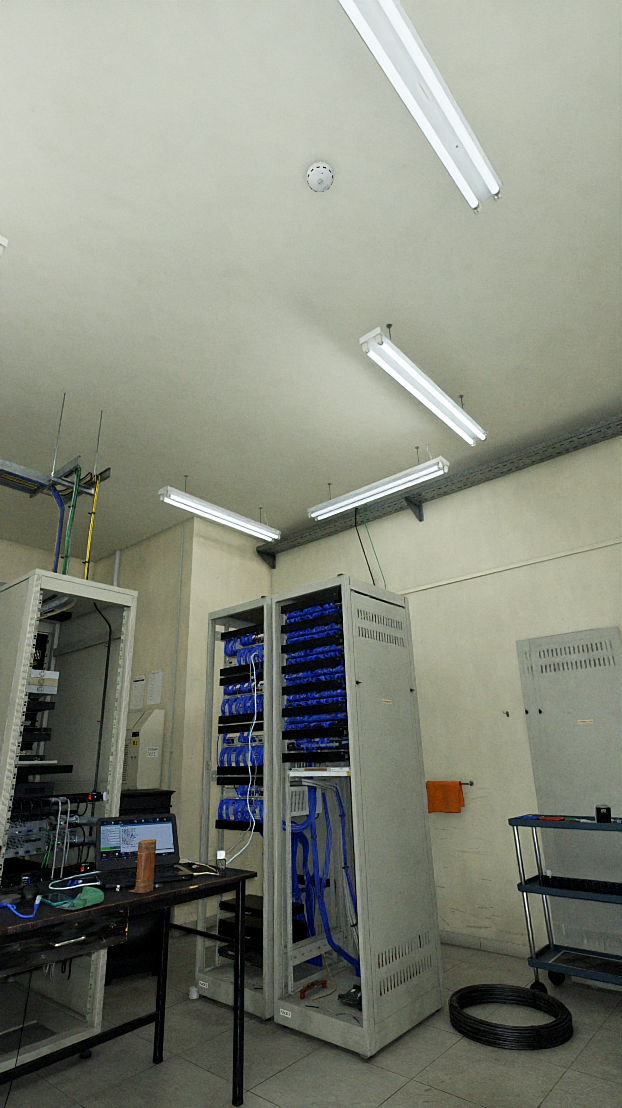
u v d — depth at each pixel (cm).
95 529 541.5
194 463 427.6
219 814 329.2
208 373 329.4
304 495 483.9
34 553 579.5
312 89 191.5
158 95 192.0
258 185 222.8
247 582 551.4
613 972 271.7
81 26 173.5
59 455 411.5
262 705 329.3
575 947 307.1
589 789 330.0
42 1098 210.8
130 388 340.6
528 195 229.8
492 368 331.8
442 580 445.4
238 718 338.5
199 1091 212.5
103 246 247.1
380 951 250.7
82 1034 237.6
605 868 311.1
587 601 369.6
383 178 221.5
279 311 285.5
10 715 251.2
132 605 308.6
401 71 168.5
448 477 439.3
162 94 191.7
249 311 284.9
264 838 294.2
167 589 519.3
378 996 242.6
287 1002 261.4
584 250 255.6
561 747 348.3
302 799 328.0
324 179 216.6
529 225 242.8
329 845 329.9
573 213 238.0
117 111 196.3
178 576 512.7
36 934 166.8
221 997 286.9
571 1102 199.6
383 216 237.0
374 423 382.9
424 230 243.8
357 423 382.4
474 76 189.1
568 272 267.0
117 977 320.8
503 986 282.8
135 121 199.5
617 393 358.0
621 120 203.4
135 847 237.8
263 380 336.7
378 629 315.8
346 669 286.3
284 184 222.7
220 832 333.9
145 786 444.2
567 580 381.4
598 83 192.0
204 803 331.2
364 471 446.4
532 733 366.4
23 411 359.7
